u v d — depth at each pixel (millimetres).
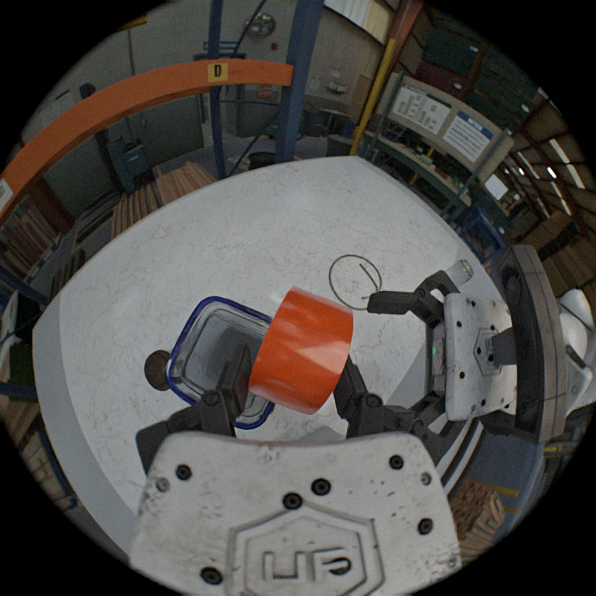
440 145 936
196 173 1060
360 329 321
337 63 1667
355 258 399
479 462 633
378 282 379
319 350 94
